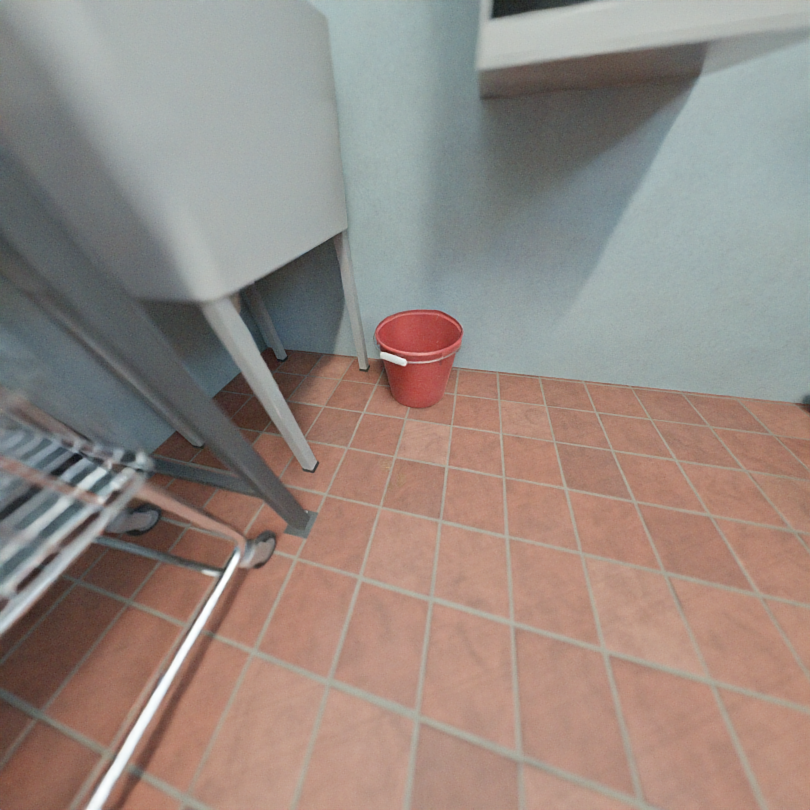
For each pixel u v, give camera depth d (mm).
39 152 258
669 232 621
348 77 568
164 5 248
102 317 218
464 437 800
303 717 413
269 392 509
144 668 463
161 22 248
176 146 279
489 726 398
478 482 689
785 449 716
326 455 777
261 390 500
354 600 520
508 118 555
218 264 351
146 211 282
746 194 550
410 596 520
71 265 197
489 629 478
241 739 400
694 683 419
